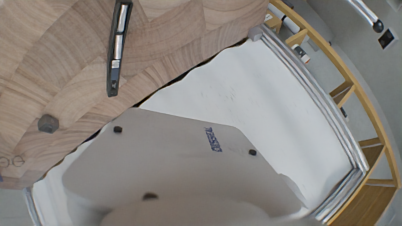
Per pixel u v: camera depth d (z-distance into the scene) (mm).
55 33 186
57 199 445
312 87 435
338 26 849
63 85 281
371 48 649
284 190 50
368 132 722
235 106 510
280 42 498
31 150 331
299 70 455
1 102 161
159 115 101
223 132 99
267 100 486
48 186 485
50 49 200
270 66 537
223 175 55
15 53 141
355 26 697
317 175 395
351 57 879
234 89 524
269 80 531
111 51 279
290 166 418
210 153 69
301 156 418
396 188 281
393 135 640
